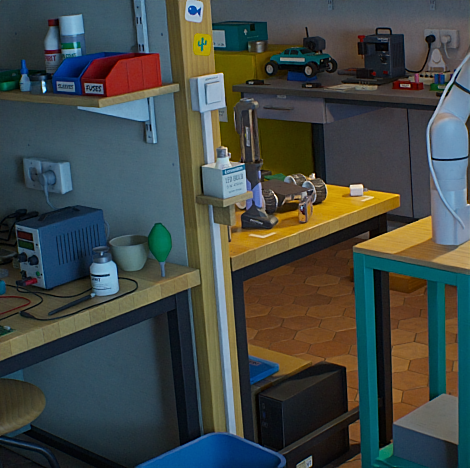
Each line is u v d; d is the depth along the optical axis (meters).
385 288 3.144
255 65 5.135
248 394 2.763
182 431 2.638
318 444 3.129
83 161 2.753
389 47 4.725
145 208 2.624
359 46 4.738
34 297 2.413
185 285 2.505
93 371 2.961
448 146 2.625
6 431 2.471
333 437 3.180
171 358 2.595
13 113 2.924
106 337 2.876
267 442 3.063
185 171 2.488
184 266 2.561
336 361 3.949
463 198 2.674
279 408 2.992
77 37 2.451
